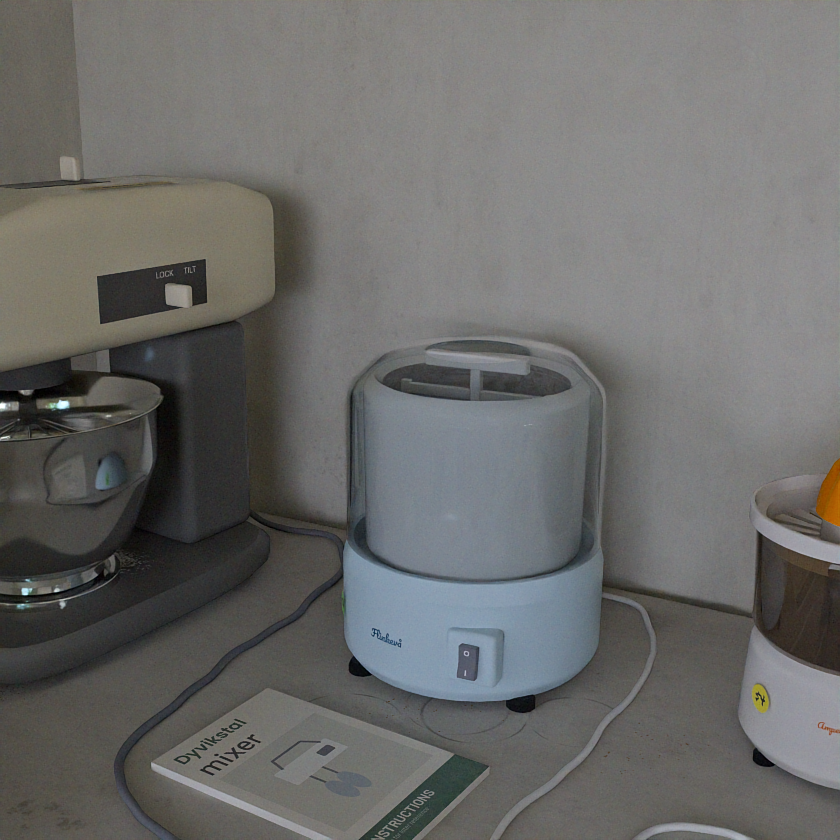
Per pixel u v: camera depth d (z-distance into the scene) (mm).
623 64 981
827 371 960
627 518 1077
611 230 1020
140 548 1055
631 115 987
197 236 972
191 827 724
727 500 1027
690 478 1039
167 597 966
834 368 957
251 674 911
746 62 933
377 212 1127
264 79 1153
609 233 1021
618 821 734
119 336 923
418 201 1103
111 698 874
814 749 753
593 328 1049
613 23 976
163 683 897
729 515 1029
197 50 1183
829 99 910
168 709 848
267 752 795
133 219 913
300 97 1138
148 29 1205
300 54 1127
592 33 987
